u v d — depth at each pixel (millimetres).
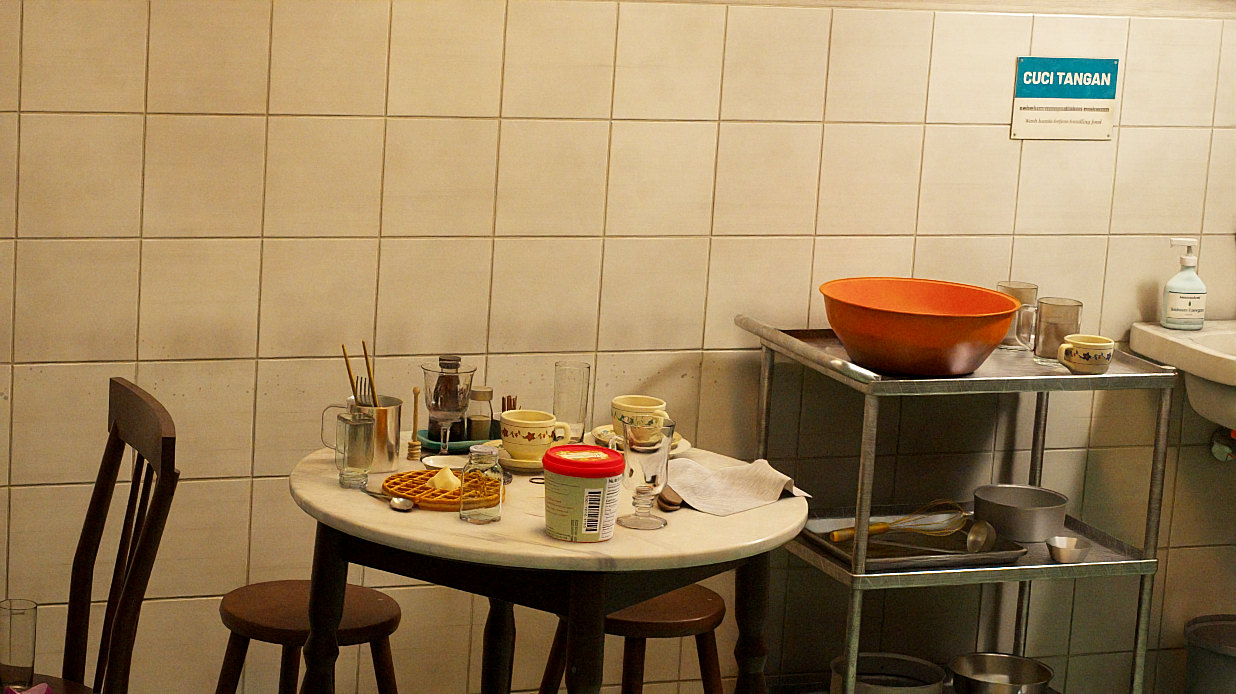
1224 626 5720
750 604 4504
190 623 4985
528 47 5007
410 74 4937
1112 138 5479
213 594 4990
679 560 4108
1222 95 5551
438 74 4956
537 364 5131
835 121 5255
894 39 5267
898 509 5426
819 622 5450
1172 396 5108
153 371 4873
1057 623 5649
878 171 5308
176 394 4895
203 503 4951
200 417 4919
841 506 5418
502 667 4797
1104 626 5691
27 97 4703
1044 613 5633
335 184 4927
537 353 5128
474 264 5049
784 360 5312
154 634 4965
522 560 4060
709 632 4969
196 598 4982
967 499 5517
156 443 4142
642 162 5129
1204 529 5735
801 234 5275
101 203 4783
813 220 5278
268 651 5049
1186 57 5504
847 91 5252
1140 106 5488
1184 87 5516
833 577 5001
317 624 4382
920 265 5379
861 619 5482
